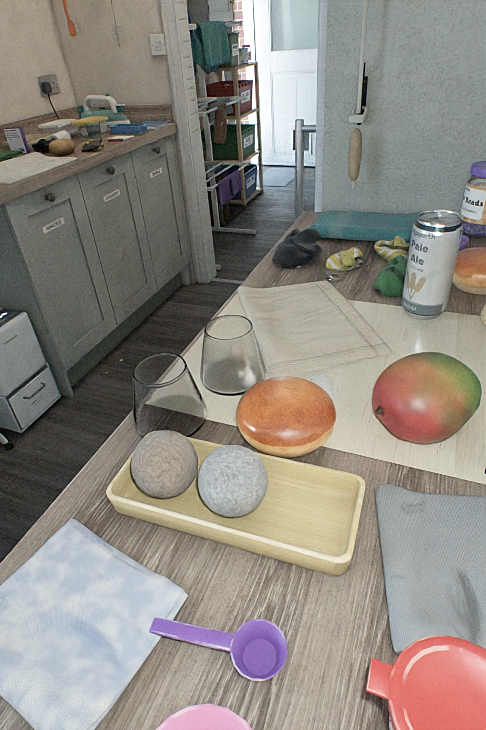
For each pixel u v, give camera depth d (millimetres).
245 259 3194
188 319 2583
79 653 352
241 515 422
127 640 355
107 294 2168
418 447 501
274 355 642
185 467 437
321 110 1060
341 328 696
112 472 505
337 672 335
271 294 799
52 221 1798
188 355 675
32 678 335
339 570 381
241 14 4609
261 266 909
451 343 653
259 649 348
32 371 1882
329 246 965
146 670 345
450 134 966
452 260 648
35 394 1871
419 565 387
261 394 510
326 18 960
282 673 337
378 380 502
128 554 423
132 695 333
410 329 689
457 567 386
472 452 490
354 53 950
